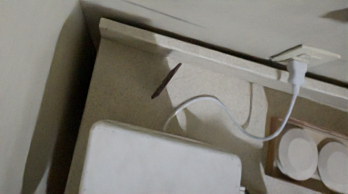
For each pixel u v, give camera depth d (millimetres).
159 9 562
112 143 366
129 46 720
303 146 640
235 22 520
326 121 694
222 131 679
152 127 674
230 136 677
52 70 537
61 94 658
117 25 639
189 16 553
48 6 438
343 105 674
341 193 643
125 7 603
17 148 429
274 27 495
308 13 422
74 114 910
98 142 366
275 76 626
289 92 697
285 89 681
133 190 354
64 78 655
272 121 681
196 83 704
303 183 655
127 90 693
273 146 651
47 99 544
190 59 671
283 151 640
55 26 497
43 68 478
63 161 882
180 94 696
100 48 715
